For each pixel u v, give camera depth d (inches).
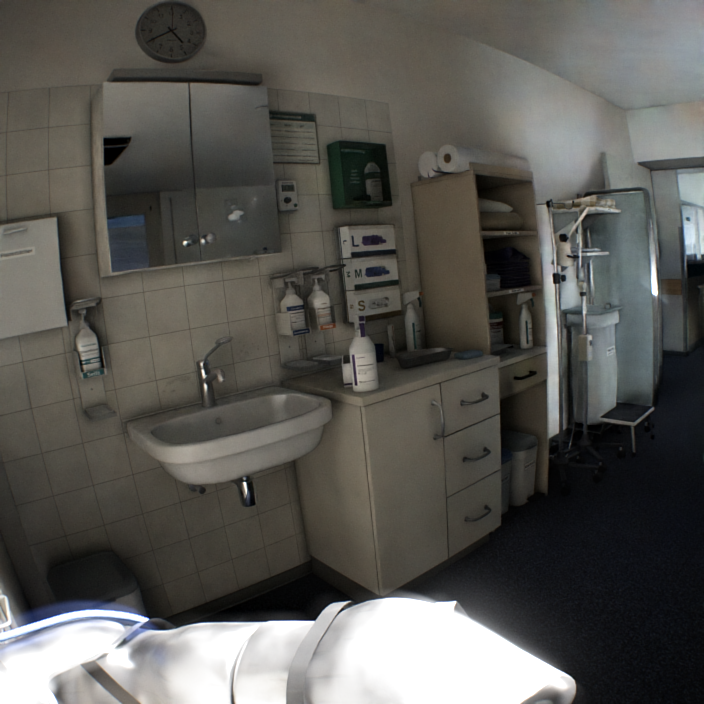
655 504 90.53
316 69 79.01
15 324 51.43
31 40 50.43
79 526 61.84
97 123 55.38
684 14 74.36
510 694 5.77
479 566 82.19
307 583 82.93
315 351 83.33
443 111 97.96
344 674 6.54
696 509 84.41
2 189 52.11
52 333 58.59
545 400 100.31
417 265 96.19
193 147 61.18
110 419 64.26
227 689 7.26
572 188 130.92
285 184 76.41
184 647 8.17
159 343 67.89
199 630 8.72
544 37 99.06
